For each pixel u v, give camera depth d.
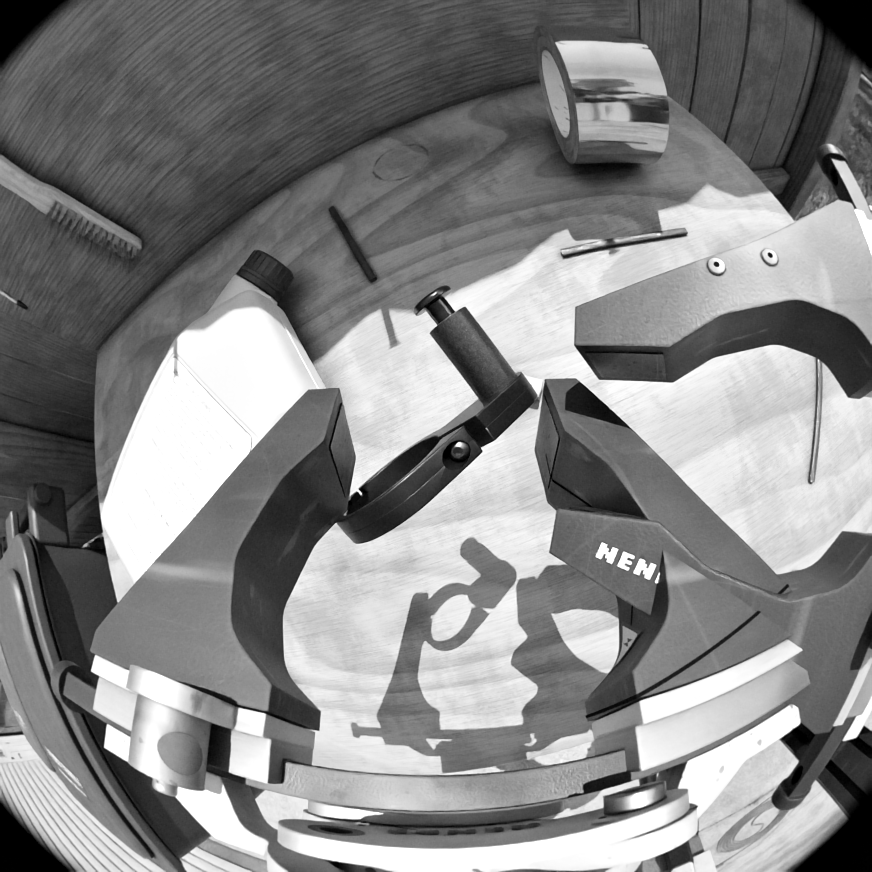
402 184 0.281
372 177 0.292
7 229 0.150
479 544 0.217
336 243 0.287
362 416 0.251
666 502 0.067
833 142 0.297
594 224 0.231
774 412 0.178
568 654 0.191
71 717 0.200
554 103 0.223
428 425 0.238
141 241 0.286
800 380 0.173
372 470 0.243
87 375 0.567
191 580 0.059
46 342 0.426
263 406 0.202
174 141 0.212
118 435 0.335
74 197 0.191
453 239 0.258
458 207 0.262
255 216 0.328
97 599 0.358
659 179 0.223
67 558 0.339
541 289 0.234
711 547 0.057
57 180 0.159
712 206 0.207
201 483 0.208
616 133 0.173
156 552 0.213
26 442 0.543
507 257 0.244
